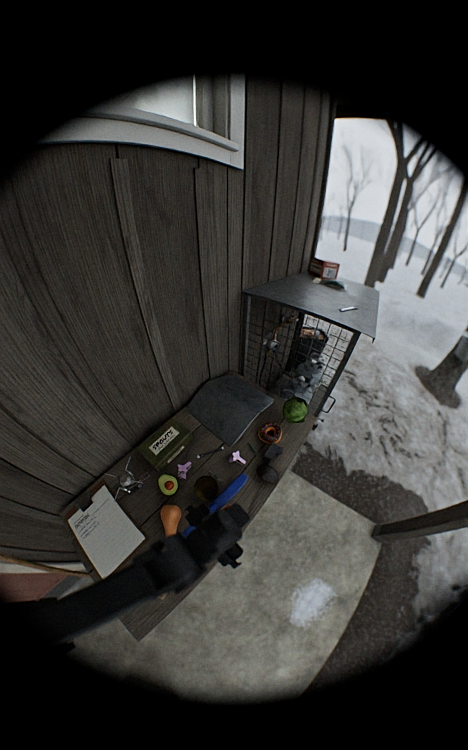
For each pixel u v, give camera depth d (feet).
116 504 1.716
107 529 1.503
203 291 2.067
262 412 2.728
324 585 2.561
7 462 0.972
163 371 2.202
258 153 1.355
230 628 2.061
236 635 1.954
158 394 2.344
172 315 1.927
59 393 1.265
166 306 1.804
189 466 2.099
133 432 2.229
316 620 2.047
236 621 2.167
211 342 2.686
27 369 0.962
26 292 0.754
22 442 1.056
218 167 1.218
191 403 2.779
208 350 2.723
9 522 1.016
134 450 2.245
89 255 0.979
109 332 1.442
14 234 0.508
